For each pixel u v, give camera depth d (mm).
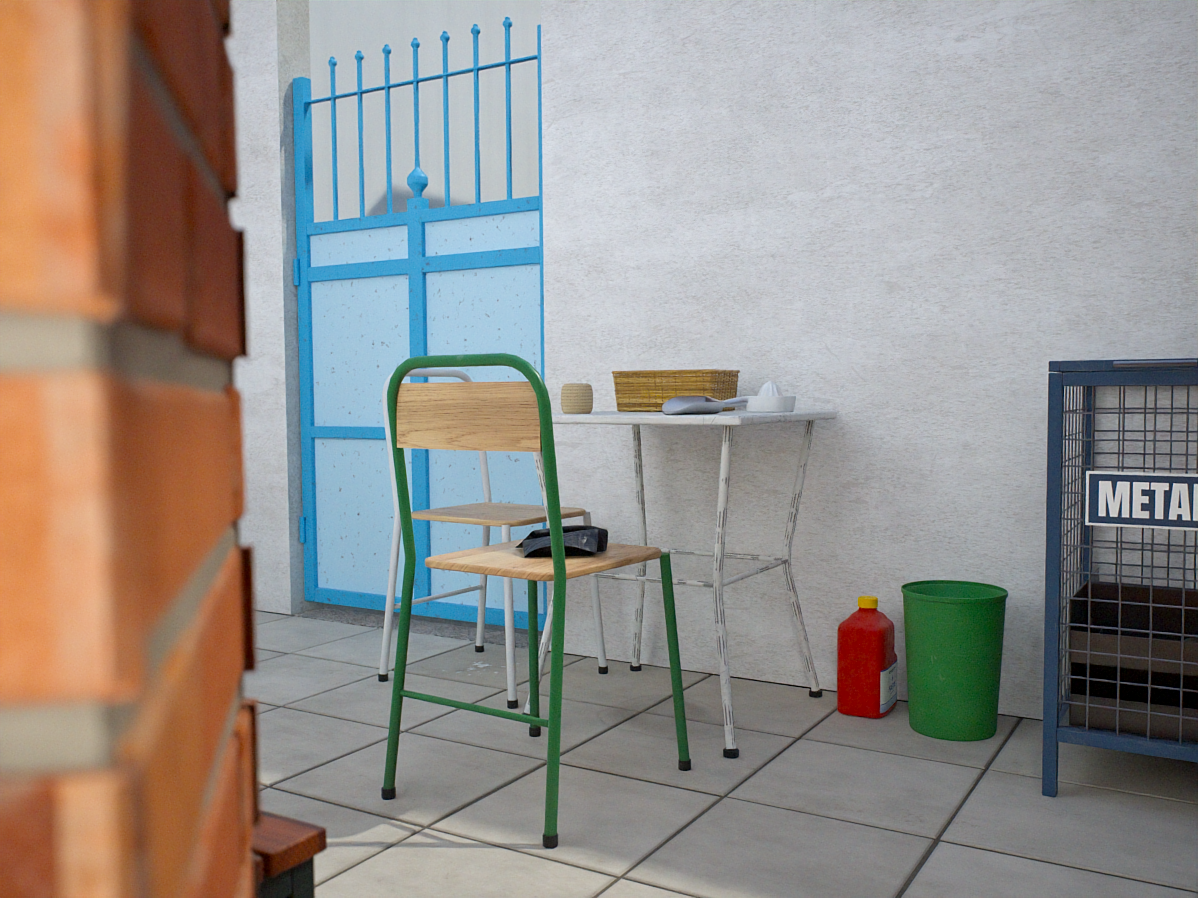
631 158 3003
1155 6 2328
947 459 2604
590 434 3119
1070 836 1865
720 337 2893
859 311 2696
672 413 2322
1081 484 2333
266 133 3730
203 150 380
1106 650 2019
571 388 2523
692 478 2958
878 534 2700
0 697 192
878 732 2440
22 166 187
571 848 1834
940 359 2600
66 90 186
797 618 2701
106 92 190
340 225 3657
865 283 2684
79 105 187
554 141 3130
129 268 211
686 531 2976
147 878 205
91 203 189
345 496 3735
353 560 3731
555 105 3122
